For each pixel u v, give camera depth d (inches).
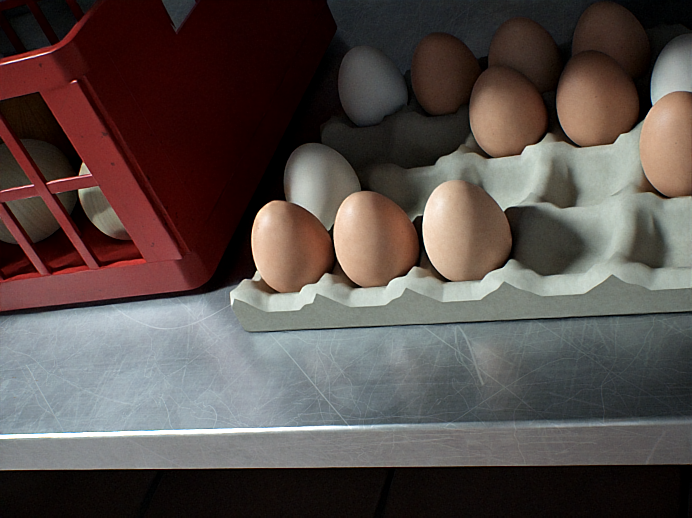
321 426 20.17
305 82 30.28
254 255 22.40
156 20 24.07
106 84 22.13
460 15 30.75
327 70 31.29
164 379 23.08
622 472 27.56
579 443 18.25
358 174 24.63
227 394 21.91
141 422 22.27
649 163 20.09
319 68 31.59
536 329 19.96
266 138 27.92
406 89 26.50
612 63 21.85
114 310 25.88
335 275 22.08
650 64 24.00
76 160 31.98
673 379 17.85
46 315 26.89
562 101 22.23
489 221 20.10
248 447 21.18
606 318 19.49
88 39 21.73
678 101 19.50
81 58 21.50
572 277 19.43
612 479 27.51
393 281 20.93
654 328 18.87
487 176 23.25
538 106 22.88
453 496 29.03
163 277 24.81
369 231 20.87
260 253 22.12
